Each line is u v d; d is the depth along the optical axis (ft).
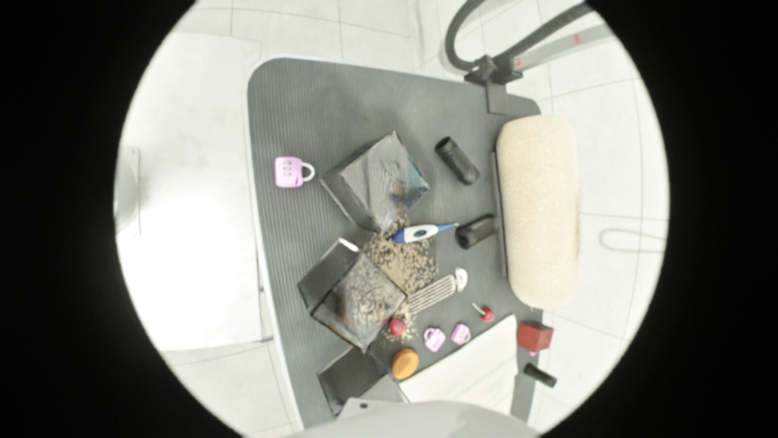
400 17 3.389
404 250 1.153
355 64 1.003
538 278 1.243
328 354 0.986
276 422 2.720
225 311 1.112
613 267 1.634
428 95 1.187
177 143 0.987
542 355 2.211
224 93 1.074
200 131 1.034
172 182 0.986
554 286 1.213
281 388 2.765
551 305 1.263
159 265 0.962
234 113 1.103
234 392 2.480
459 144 1.304
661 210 1.299
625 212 1.539
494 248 1.490
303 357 0.933
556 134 1.095
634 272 1.492
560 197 1.134
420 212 1.193
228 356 2.466
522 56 1.217
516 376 1.748
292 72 0.872
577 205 1.173
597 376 1.687
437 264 1.262
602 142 1.628
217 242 1.092
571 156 1.122
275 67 0.840
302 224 0.918
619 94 1.460
